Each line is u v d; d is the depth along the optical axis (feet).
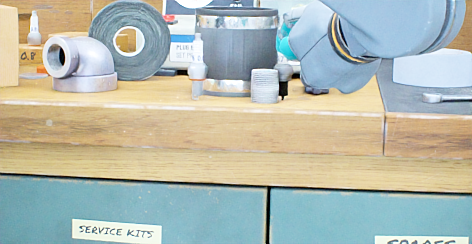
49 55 3.834
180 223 3.660
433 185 3.527
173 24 4.518
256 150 3.492
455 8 2.435
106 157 3.660
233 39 3.712
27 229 3.742
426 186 3.531
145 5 4.153
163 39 4.194
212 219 3.642
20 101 3.578
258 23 3.725
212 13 3.726
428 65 4.152
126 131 3.537
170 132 3.518
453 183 3.516
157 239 3.677
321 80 2.883
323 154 3.468
